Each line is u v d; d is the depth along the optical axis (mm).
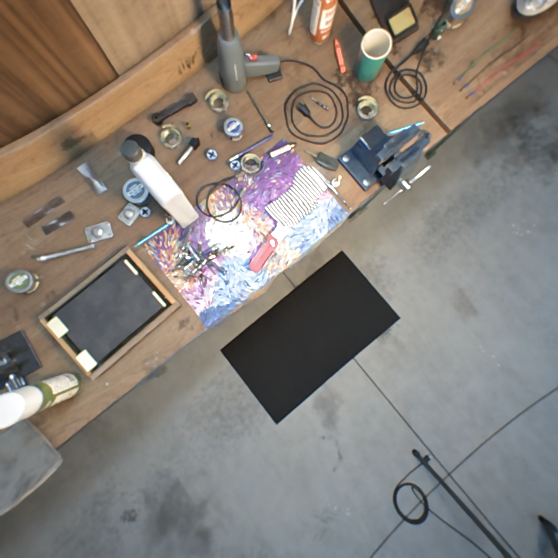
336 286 1823
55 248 941
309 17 1038
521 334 1813
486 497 1718
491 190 1907
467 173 1917
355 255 1850
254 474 1704
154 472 1699
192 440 1718
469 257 1859
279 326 1791
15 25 704
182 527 1674
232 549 1667
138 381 902
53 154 917
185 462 1706
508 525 1709
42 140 865
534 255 1865
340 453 1723
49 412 890
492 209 1894
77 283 930
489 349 1800
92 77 839
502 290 1840
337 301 1813
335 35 1033
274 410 1739
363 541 1681
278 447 1721
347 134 997
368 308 1812
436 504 1707
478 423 1755
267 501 1691
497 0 1044
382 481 1712
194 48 938
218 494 1691
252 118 998
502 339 1808
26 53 737
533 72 1984
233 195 968
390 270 1843
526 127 1950
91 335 885
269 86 1011
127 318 892
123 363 906
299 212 947
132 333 898
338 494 1701
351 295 1819
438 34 1019
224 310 925
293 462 1714
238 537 1672
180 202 802
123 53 842
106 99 882
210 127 992
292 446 1723
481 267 1853
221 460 1710
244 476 1703
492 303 1830
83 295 897
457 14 1010
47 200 957
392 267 1845
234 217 959
